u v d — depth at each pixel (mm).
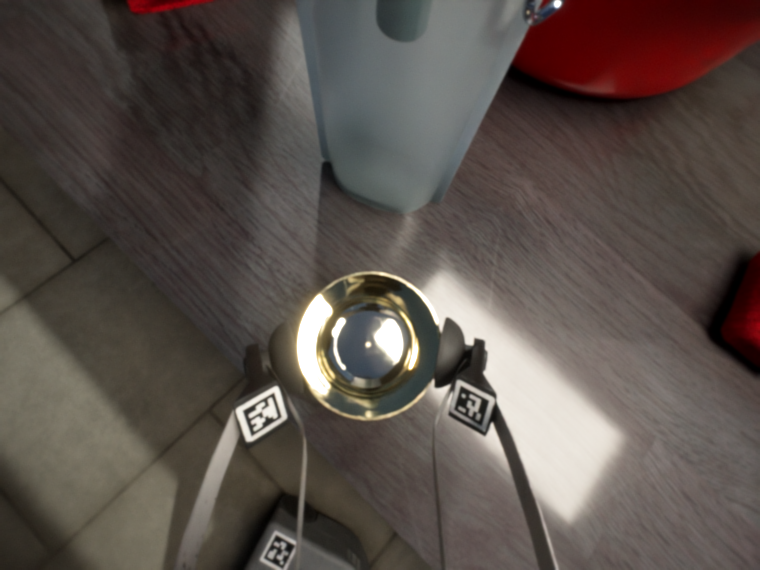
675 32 209
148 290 909
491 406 133
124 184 223
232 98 250
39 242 908
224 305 211
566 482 208
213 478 105
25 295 870
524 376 222
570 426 217
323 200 237
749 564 208
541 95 287
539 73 268
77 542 752
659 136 291
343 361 207
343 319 213
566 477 209
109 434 813
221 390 867
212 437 837
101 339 865
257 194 233
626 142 285
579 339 233
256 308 213
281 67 262
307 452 854
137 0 253
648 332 241
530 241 249
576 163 273
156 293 910
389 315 217
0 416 796
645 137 289
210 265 216
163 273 211
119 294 898
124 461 802
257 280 217
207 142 238
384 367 209
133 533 769
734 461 224
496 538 195
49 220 926
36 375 826
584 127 283
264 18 273
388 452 200
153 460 810
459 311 228
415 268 232
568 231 255
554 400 220
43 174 956
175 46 256
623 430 221
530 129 276
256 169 237
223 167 235
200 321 207
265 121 248
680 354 240
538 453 210
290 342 151
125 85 242
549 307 237
